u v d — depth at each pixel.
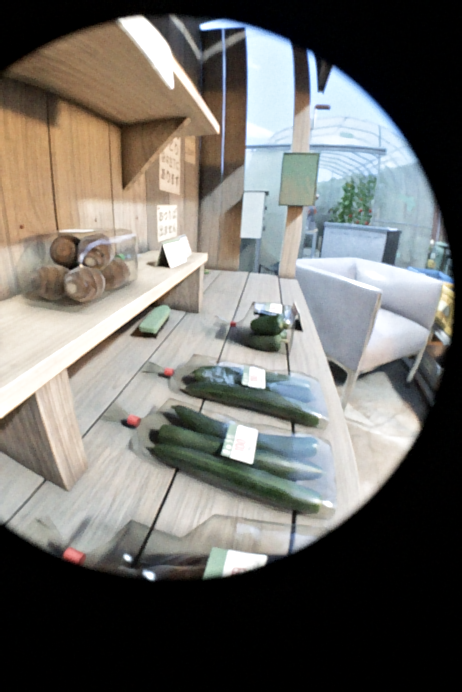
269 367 0.489
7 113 0.299
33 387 0.191
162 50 0.246
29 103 0.328
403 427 1.076
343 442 0.309
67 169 0.427
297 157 0.859
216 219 1.241
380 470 0.875
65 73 0.300
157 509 0.242
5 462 0.282
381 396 1.329
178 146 0.901
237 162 1.122
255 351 0.547
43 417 0.215
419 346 1.218
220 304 0.827
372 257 2.540
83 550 0.194
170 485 0.277
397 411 1.194
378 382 1.454
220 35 0.946
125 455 0.306
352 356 1.121
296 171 0.876
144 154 0.555
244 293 0.937
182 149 0.945
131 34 0.177
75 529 0.215
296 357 0.520
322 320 1.293
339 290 1.173
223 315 0.739
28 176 0.355
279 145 3.450
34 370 0.191
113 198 0.571
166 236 0.898
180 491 0.261
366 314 1.038
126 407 0.389
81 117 0.434
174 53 0.758
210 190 1.207
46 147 0.376
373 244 2.505
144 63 0.292
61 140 0.402
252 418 0.365
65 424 0.243
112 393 0.420
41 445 0.235
